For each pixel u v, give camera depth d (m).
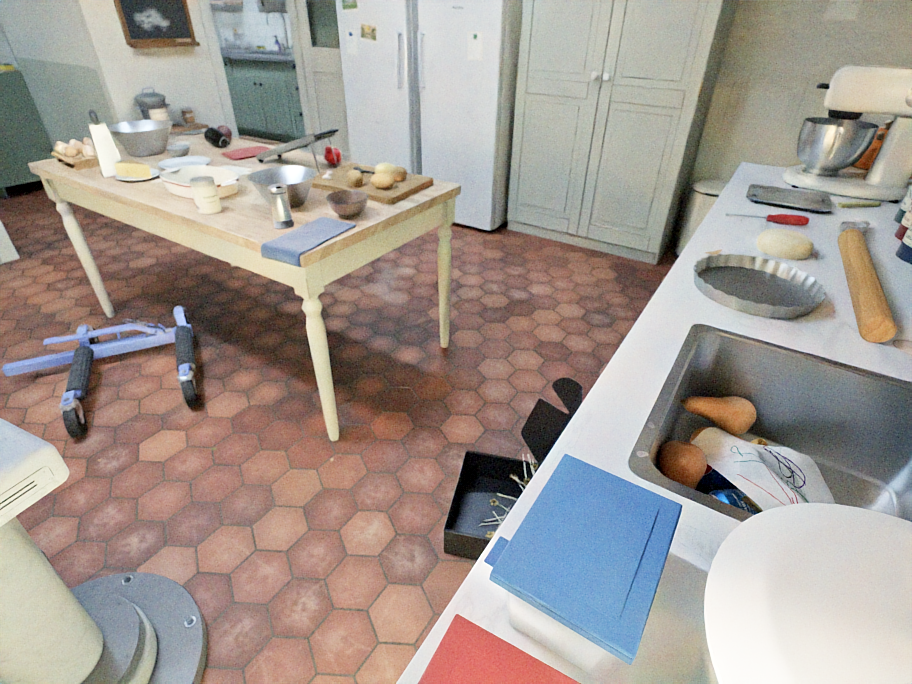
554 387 1.558
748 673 0.292
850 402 0.808
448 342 2.448
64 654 1.023
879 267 1.120
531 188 3.447
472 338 2.481
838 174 1.620
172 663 1.196
